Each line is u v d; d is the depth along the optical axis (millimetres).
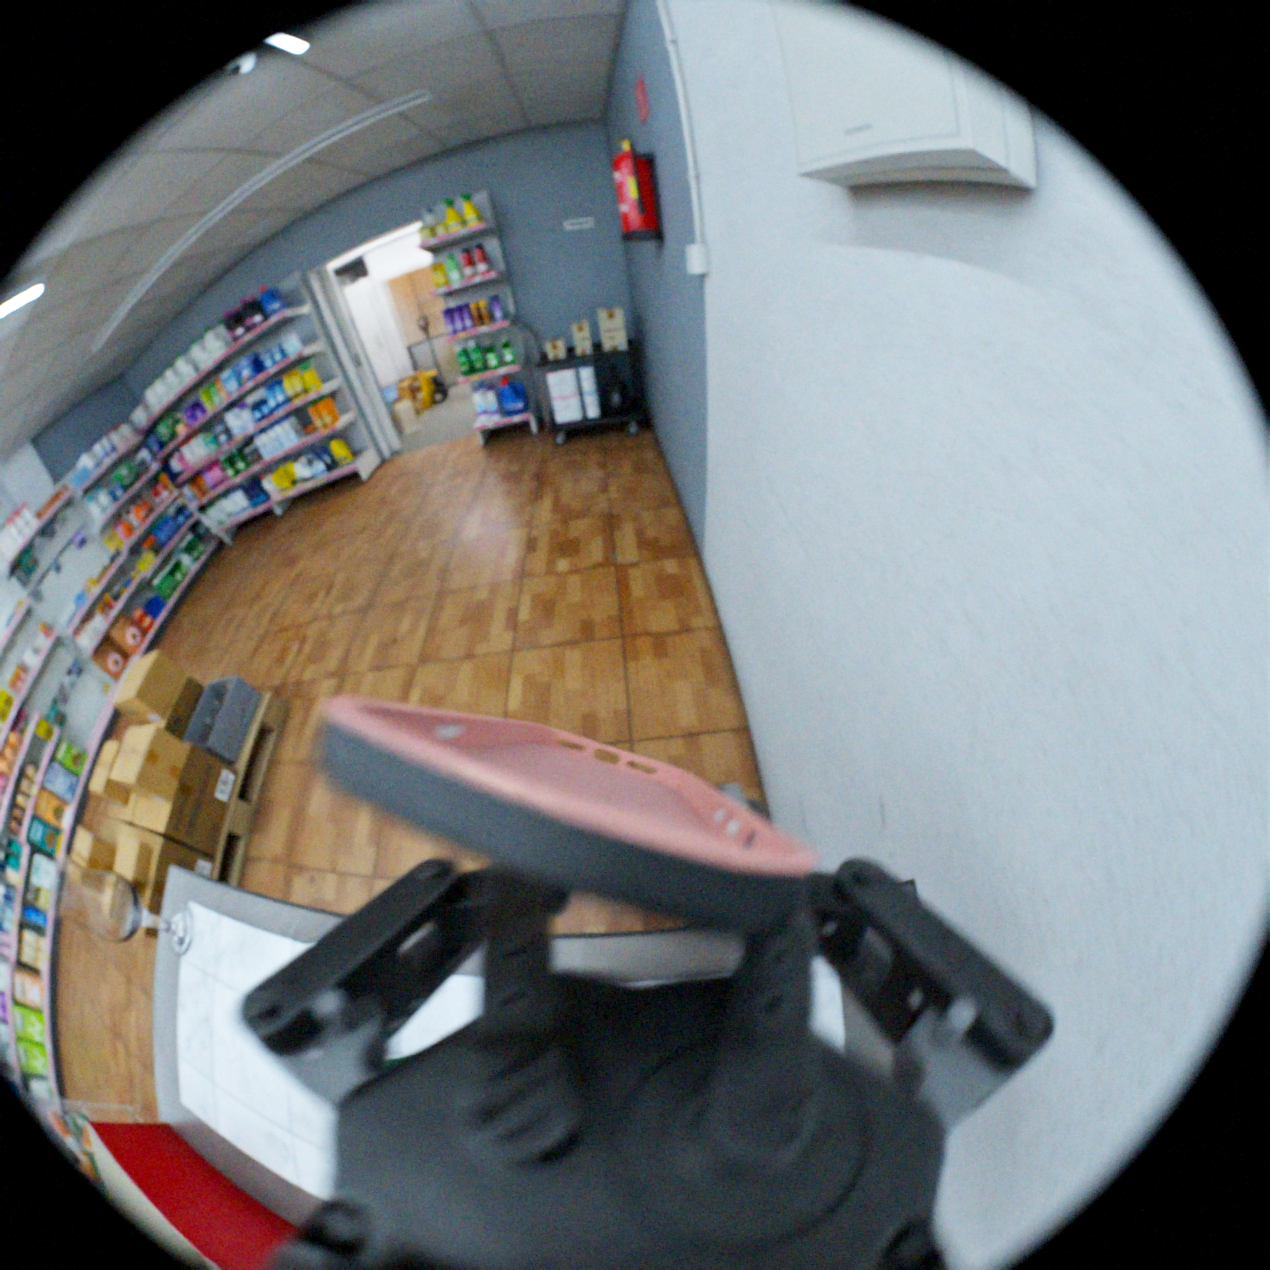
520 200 1628
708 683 1414
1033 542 208
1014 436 194
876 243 230
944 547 332
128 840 779
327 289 1988
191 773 1051
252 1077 143
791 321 499
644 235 1014
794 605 809
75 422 1185
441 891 75
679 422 1722
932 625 377
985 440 229
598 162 1392
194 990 180
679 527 1962
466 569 2010
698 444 1437
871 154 103
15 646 962
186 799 1002
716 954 196
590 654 1563
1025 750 241
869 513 468
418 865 83
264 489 3013
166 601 2640
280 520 3183
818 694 737
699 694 1394
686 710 1366
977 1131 132
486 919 62
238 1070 144
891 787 487
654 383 2245
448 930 78
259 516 3505
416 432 3767
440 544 2206
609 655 1548
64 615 1400
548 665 1562
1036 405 156
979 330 176
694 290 939
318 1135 124
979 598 292
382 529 2479
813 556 678
